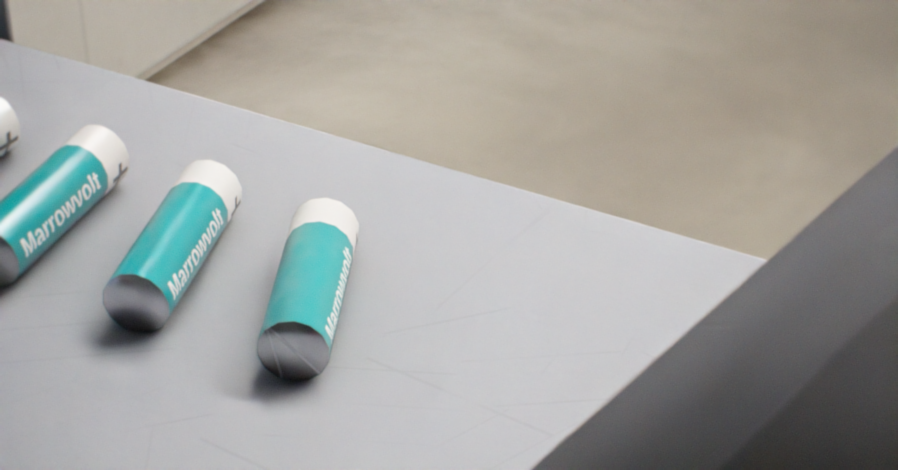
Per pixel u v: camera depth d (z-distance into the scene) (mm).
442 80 2776
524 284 530
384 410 493
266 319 502
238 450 483
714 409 183
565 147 2640
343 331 517
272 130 590
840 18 2874
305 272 510
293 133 589
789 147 2625
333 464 478
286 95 2758
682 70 2778
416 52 2835
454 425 488
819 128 2658
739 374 187
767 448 175
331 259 517
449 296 527
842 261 200
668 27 2868
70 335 519
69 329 521
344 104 2736
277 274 518
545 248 542
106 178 559
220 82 2788
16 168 579
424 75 2787
